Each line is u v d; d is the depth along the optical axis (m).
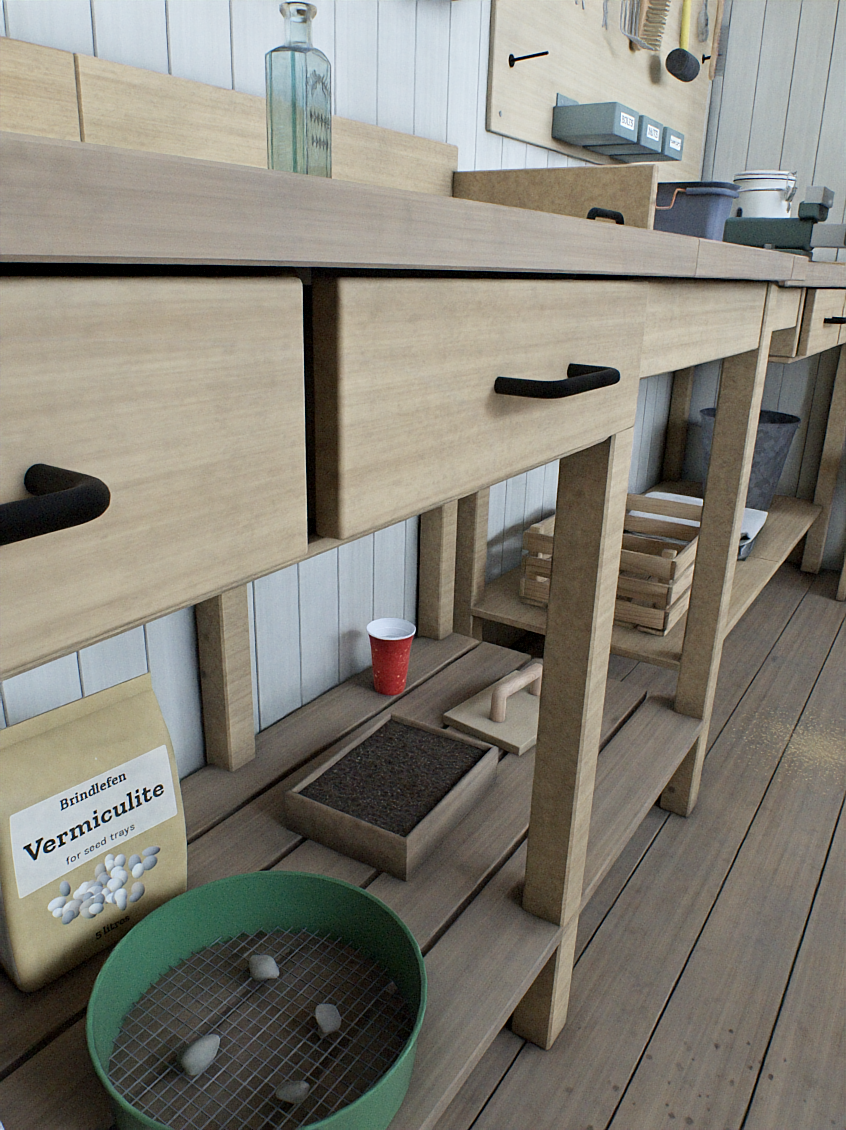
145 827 0.828
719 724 1.645
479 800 1.086
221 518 0.313
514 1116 0.864
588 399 0.589
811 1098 0.887
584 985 1.030
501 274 0.801
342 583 1.352
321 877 0.837
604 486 0.718
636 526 1.923
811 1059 0.933
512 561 1.880
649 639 1.511
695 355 0.869
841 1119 0.863
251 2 0.958
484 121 1.420
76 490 0.218
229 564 0.322
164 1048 0.725
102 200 0.232
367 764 1.074
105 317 0.254
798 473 2.517
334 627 1.358
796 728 1.636
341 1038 0.744
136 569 0.285
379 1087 0.619
